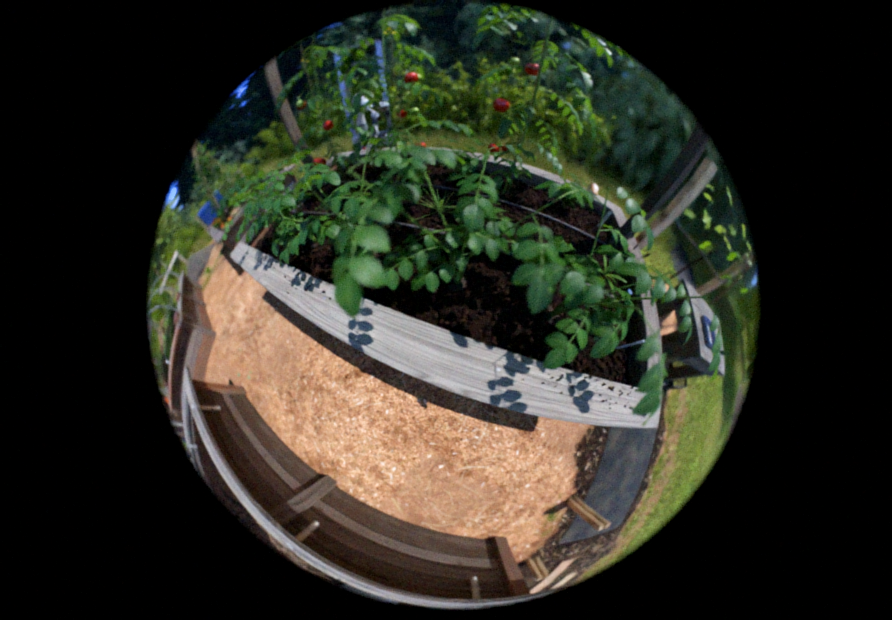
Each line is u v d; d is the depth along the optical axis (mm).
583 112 237
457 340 401
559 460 670
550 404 336
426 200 755
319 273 568
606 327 261
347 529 291
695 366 299
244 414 528
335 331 399
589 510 363
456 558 275
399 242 649
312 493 384
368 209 184
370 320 415
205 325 757
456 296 547
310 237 313
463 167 649
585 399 335
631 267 204
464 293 550
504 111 384
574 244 666
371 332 403
